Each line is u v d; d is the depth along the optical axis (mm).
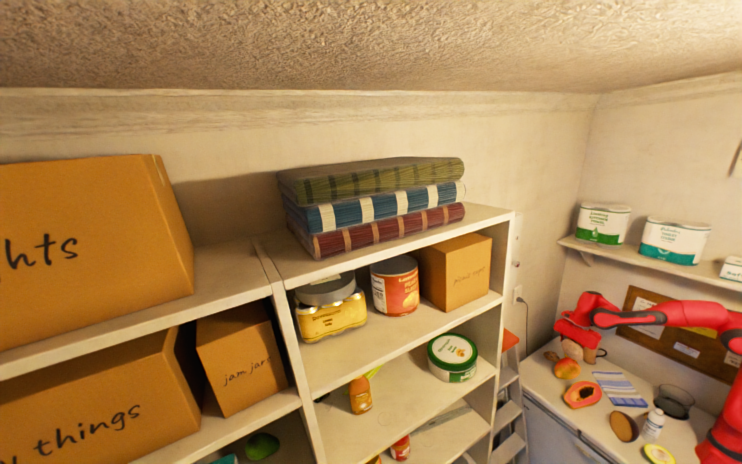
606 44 542
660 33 501
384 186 604
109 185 390
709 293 1338
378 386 1002
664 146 1344
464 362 974
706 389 1436
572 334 1437
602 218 1500
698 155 1256
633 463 1224
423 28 382
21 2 244
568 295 1943
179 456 510
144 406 490
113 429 477
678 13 410
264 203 808
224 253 676
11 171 339
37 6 252
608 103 1471
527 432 1715
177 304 460
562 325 1476
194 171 702
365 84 722
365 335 786
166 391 500
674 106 1282
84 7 260
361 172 575
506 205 1393
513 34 438
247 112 706
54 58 374
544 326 2017
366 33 382
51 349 373
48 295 386
